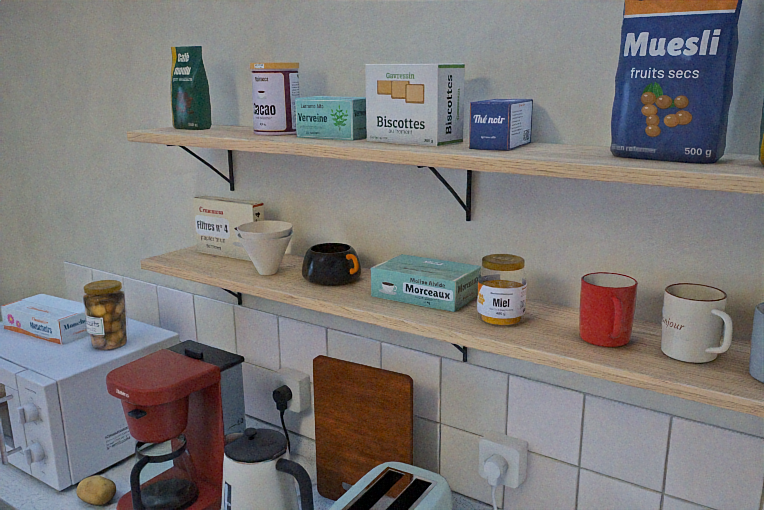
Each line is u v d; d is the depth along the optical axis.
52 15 1.894
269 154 1.557
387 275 1.259
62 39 1.893
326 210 1.500
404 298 1.251
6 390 1.574
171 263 1.517
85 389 1.554
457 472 1.445
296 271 1.451
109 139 1.875
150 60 1.711
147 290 1.913
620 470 1.236
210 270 1.463
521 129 1.129
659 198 1.104
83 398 1.553
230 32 1.541
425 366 1.430
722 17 0.883
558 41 1.138
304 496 1.275
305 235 1.551
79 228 2.053
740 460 1.114
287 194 1.554
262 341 1.694
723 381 0.934
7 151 2.184
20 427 1.576
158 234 1.848
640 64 0.943
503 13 1.180
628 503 1.242
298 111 1.292
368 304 1.246
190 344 1.542
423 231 1.371
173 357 1.463
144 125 1.779
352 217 1.464
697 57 0.897
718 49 0.887
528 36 1.165
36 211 2.167
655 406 1.185
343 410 1.448
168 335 1.736
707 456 1.143
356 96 1.389
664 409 1.177
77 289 2.115
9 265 2.341
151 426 1.360
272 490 1.302
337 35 1.382
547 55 1.154
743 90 1.005
